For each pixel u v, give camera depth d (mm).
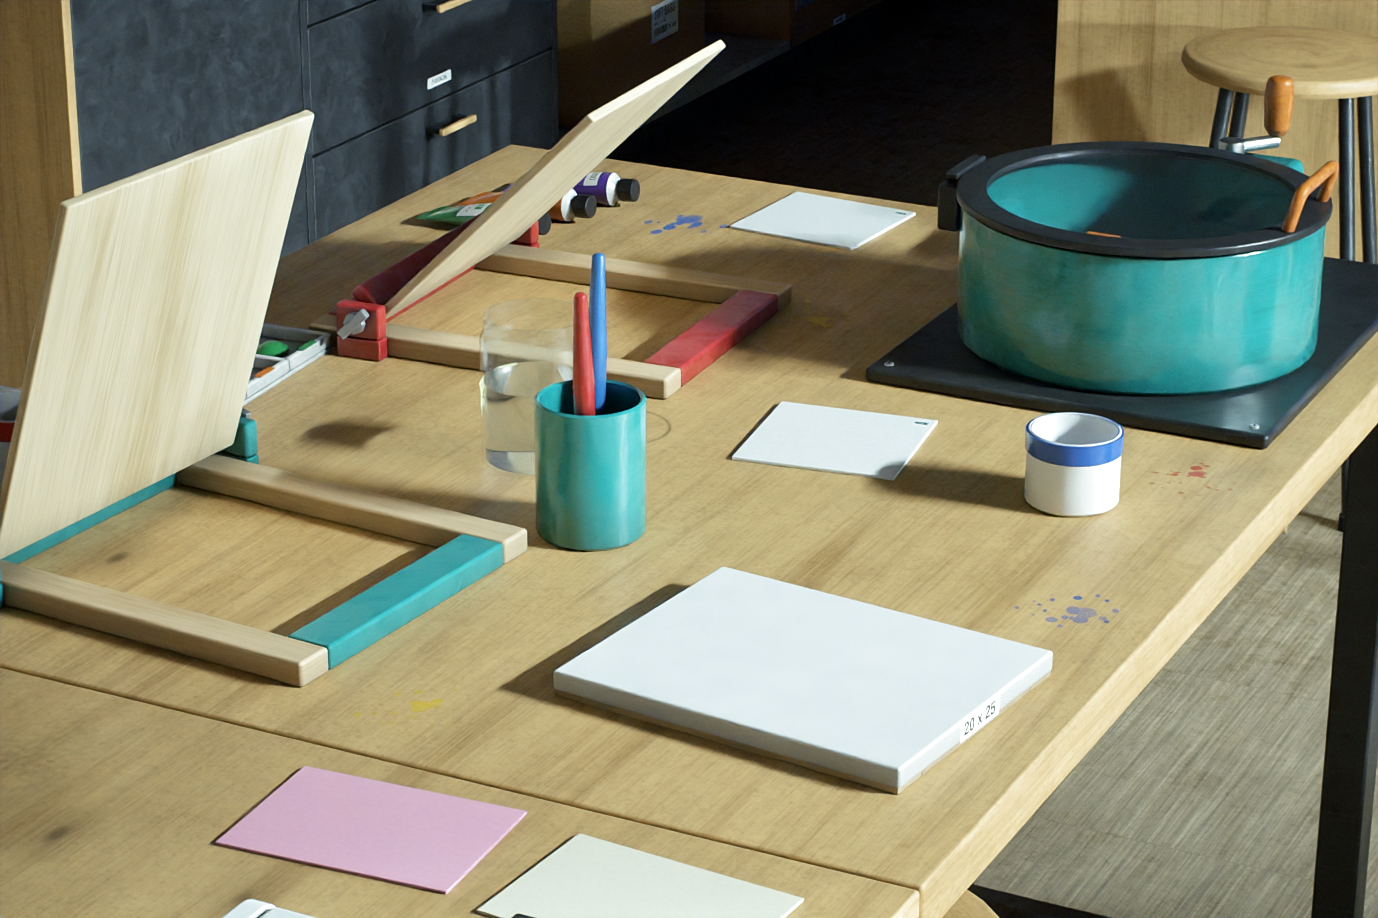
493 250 2816
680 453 2469
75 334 2142
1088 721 2075
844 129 6595
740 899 1832
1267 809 3880
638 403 2304
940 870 1872
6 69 4659
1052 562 2280
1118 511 2367
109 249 2126
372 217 3016
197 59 4892
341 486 2357
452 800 1941
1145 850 3785
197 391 2317
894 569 2267
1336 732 2967
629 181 3033
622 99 2567
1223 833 3824
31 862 1873
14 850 1886
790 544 2308
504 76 5732
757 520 2348
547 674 2108
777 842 1899
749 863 1875
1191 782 3944
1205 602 2270
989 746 2015
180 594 2223
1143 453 2473
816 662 2084
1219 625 4367
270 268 2319
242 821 1915
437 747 2010
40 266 4749
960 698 2036
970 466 2447
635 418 2272
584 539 2288
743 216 3024
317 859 1873
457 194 3084
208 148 2179
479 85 5659
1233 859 3765
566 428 2261
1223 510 2369
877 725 2000
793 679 2061
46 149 4674
